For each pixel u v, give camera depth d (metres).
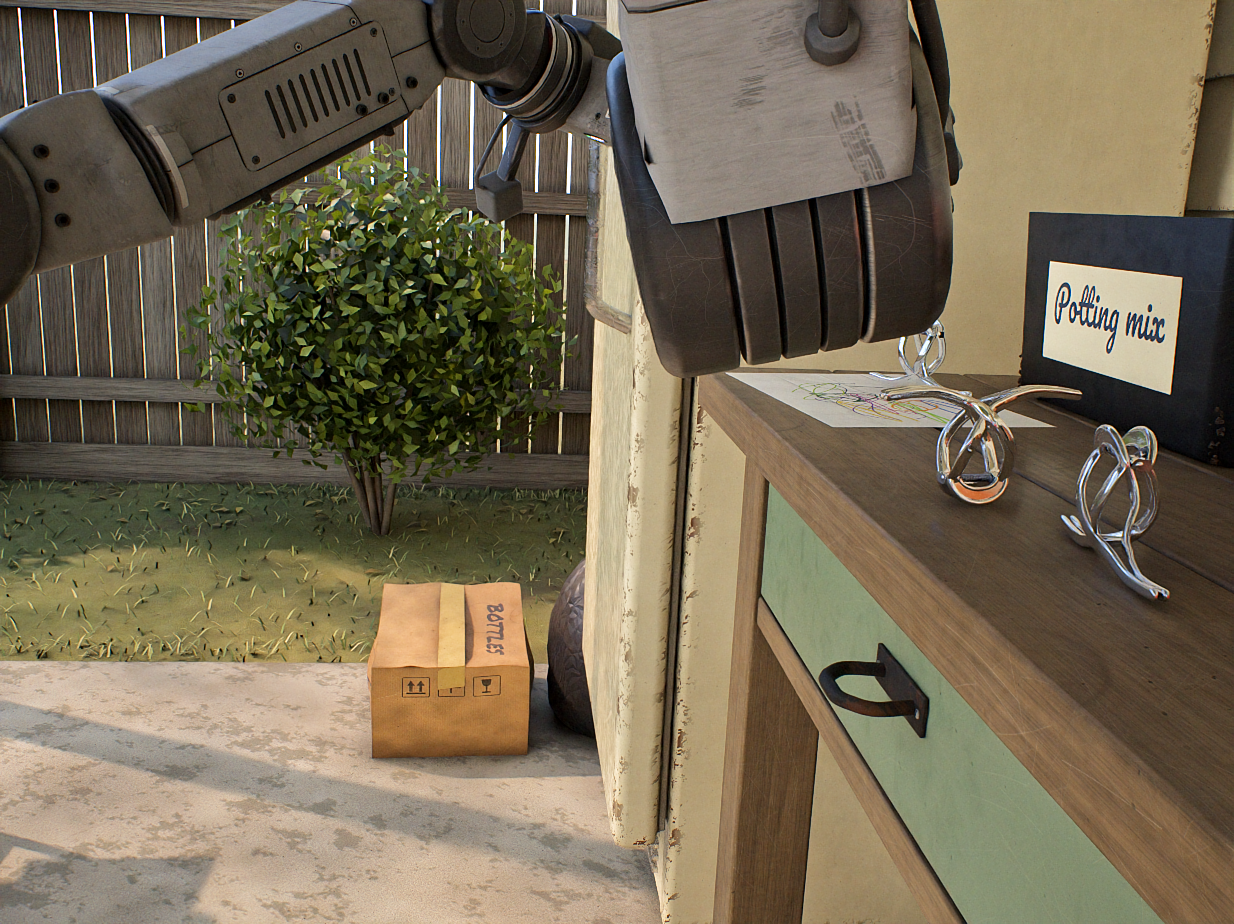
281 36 0.565
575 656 2.127
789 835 1.026
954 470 0.565
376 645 2.141
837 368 1.289
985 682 0.407
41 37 3.540
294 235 3.031
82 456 3.827
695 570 1.331
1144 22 1.229
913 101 0.287
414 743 2.062
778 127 0.278
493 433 3.354
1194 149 1.372
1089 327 0.825
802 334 0.321
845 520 0.578
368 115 0.612
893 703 0.590
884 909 1.461
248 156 0.569
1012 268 1.280
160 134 0.530
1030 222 0.915
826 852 1.434
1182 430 0.714
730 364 0.335
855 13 0.260
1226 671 0.376
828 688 0.608
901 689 0.612
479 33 0.635
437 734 2.060
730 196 0.289
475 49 0.637
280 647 2.487
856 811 1.424
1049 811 0.451
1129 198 1.273
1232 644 0.400
